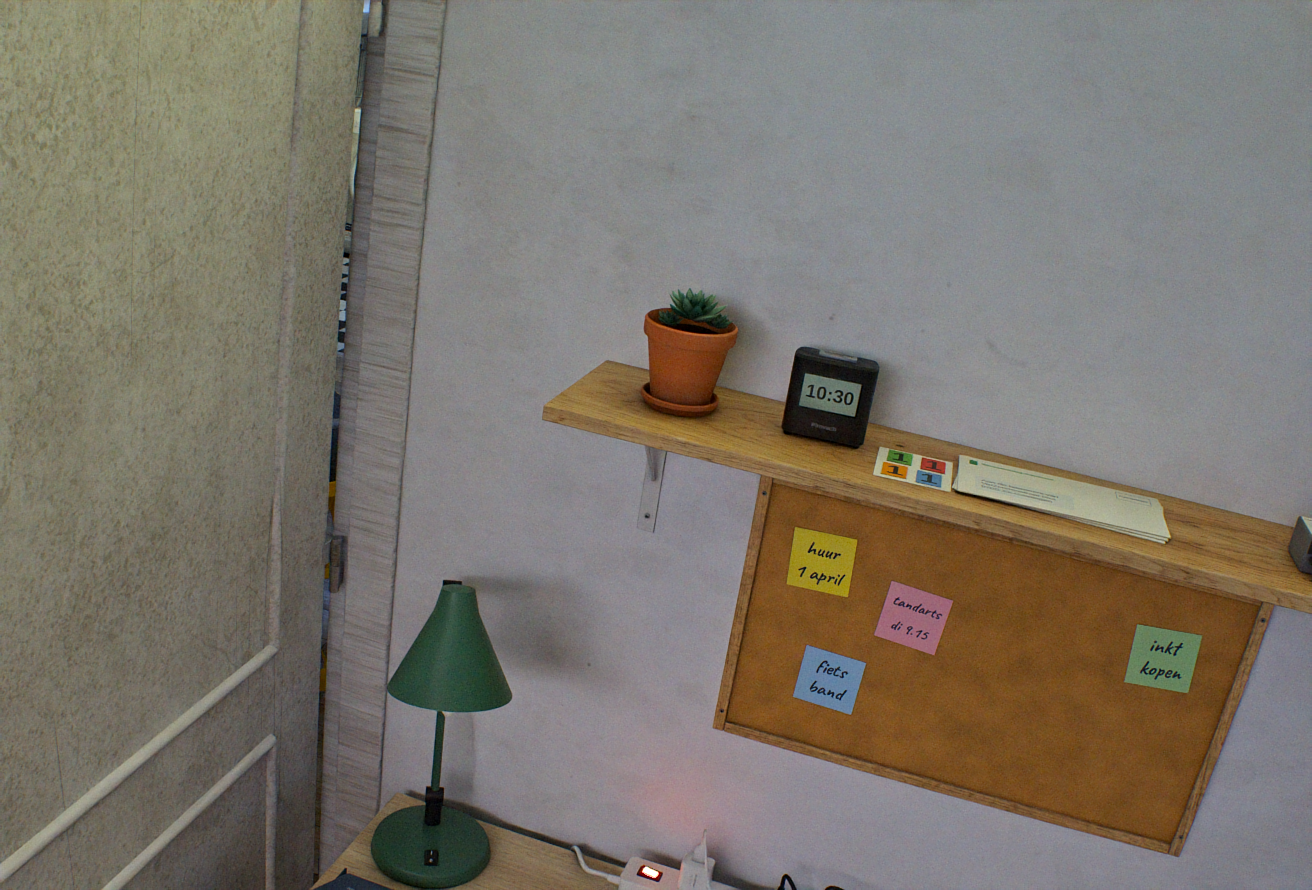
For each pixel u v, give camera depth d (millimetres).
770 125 1408
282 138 1374
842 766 1631
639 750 1716
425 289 1598
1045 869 1591
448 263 1577
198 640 1455
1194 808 1488
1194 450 1377
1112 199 1323
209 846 1584
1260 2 1216
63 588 1190
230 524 1467
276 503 1552
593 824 1778
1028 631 1489
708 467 1558
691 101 1426
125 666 1321
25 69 976
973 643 1514
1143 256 1331
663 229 1482
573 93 1463
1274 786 1465
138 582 1311
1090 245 1345
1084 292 1362
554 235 1524
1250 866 1505
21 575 1125
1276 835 1483
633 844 1768
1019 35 1300
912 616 1526
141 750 1381
